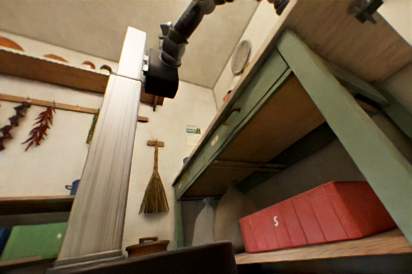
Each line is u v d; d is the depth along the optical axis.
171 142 1.957
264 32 1.859
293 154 1.266
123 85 0.602
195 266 0.337
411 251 0.278
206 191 1.542
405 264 0.761
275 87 0.597
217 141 0.943
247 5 2.000
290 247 0.518
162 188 1.538
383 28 0.644
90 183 0.394
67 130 1.535
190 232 1.511
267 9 1.860
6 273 0.966
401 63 0.812
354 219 0.393
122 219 0.382
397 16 0.886
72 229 0.337
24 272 0.995
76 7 1.752
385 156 0.312
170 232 1.442
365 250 0.330
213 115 2.563
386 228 0.431
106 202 0.387
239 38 2.302
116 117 0.519
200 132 2.244
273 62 0.619
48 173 1.302
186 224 1.533
